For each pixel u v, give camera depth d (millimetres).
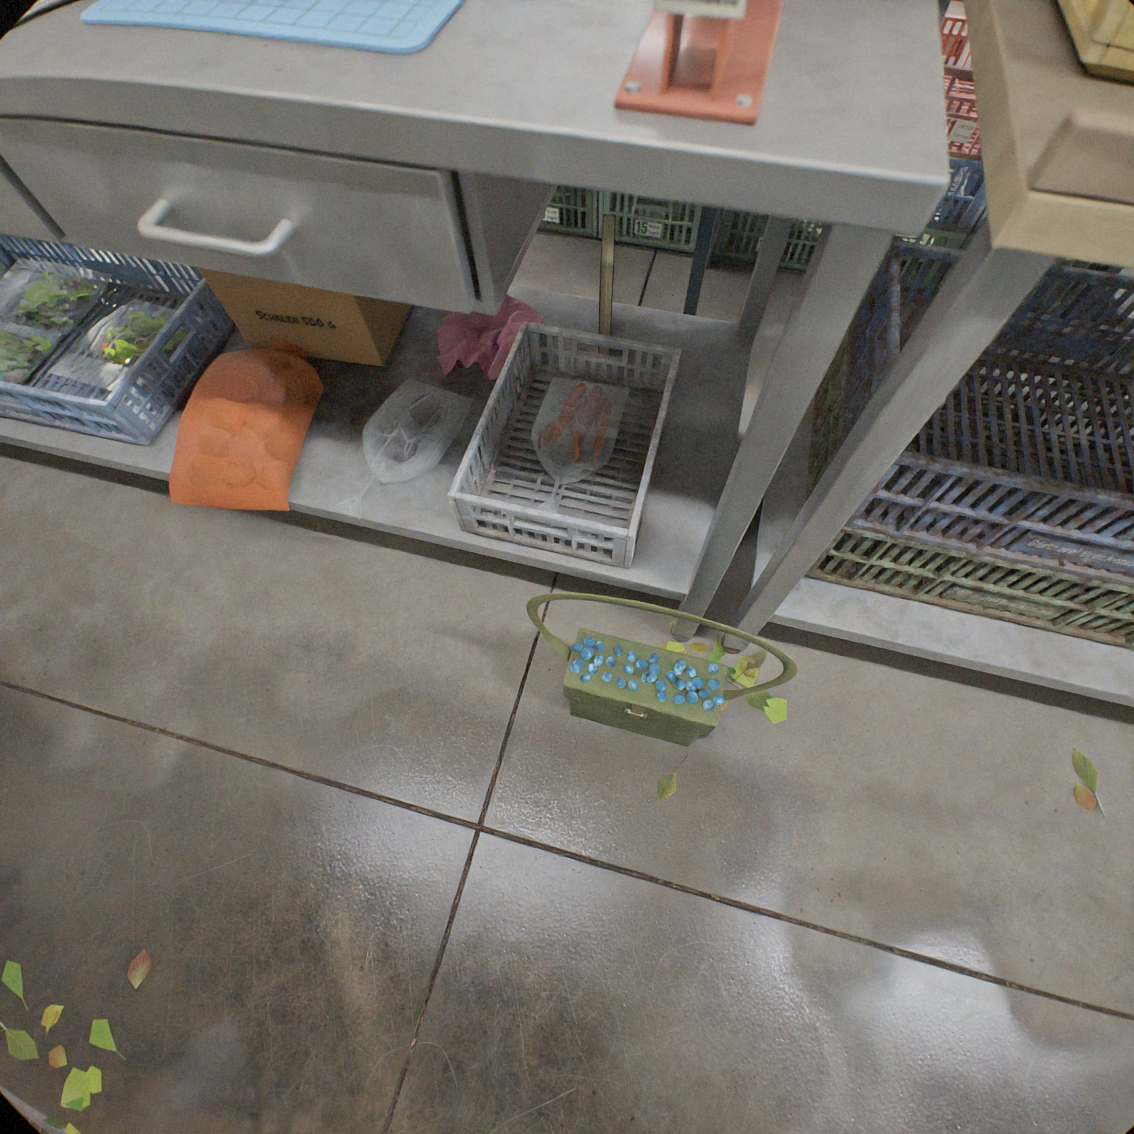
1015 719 1043
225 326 1197
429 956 891
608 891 928
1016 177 329
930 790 990
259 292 1047
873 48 388
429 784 1005
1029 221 325
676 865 944
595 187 372
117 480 1308
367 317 1069
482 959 888
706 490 1022
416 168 404
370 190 426
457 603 1160
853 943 891
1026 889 922
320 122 380
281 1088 821
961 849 949
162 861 955
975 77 427
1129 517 648
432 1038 845
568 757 1023
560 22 411
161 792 1004
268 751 1033
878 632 898
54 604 1170
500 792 998
